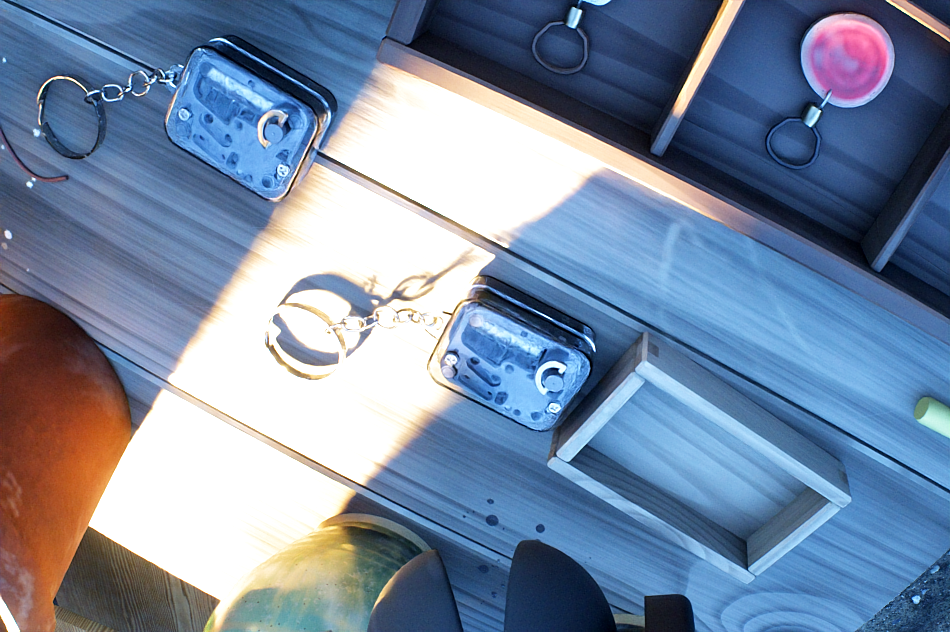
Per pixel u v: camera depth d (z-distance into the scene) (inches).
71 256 13.07
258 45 10.58
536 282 11.54
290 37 10.44
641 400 11.98
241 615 11.66
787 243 9.33
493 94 9.18
